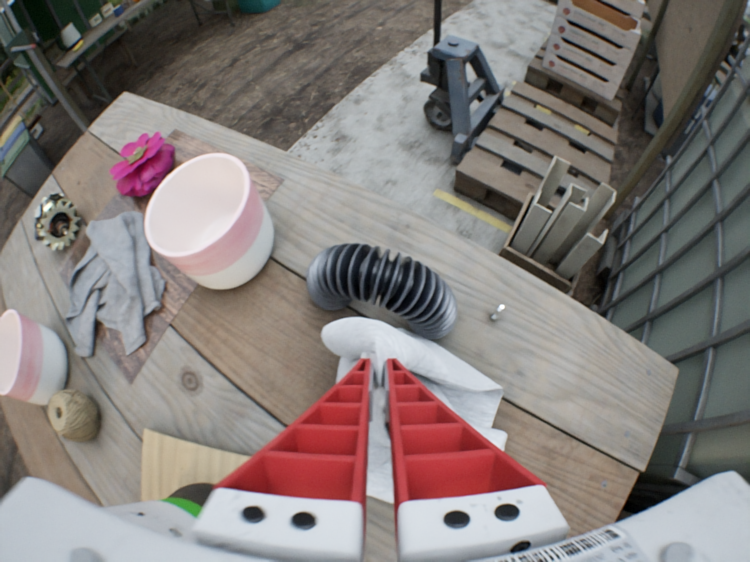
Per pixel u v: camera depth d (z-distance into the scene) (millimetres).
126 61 2278
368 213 475
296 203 489
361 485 57
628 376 364
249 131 1687
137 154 485
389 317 416
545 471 331
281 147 1613
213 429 369
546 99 1490
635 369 366
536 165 1310
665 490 359
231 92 1869
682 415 370
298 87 1815
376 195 486
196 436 366
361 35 2044
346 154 1557
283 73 1896
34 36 981
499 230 1360
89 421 339
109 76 2378
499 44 1952
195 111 1828
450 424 82
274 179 509
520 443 348
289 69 1910
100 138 630
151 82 2110
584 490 314
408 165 1511
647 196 932
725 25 359
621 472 315
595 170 1297
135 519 171
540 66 1620
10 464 944
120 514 166
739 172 396
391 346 145
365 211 476
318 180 503
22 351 292
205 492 299
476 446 74
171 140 577
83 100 2073
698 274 496
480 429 334
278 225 476
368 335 164
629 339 383
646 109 1666
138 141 508
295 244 462
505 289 422
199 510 252
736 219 391
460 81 1225
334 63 1902
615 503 299
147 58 2361
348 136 1605
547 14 2242
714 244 460
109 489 327
